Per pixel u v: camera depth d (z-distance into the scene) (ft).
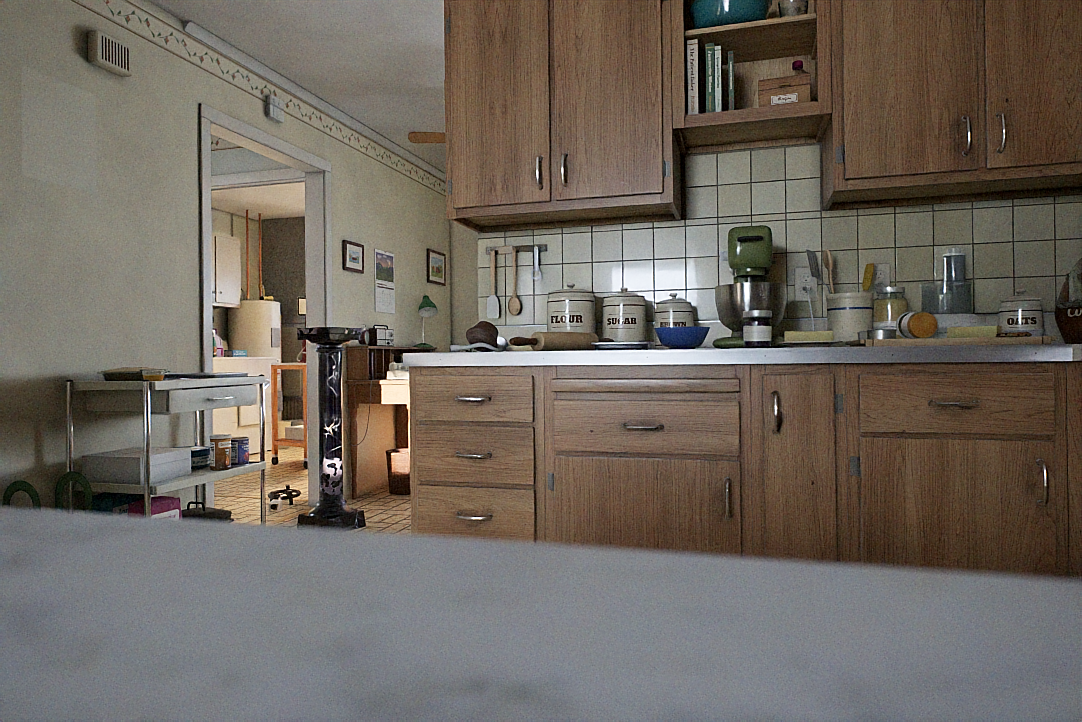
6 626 0.623
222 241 22.894
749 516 6.161
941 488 5.698
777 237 7.936
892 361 5.742
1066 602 0.652
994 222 7.342
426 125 15.662
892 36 6.680
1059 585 0.699
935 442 5.710
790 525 6.017
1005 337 5.572
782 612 0.635
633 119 7.363
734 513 6.145
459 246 20.328
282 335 25.692
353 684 0.505
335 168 14.687
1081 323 6.587
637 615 0.632
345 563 0.802
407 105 14.404
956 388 5.669
